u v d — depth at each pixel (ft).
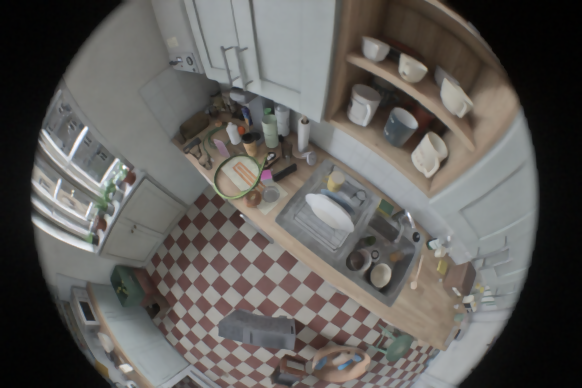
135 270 4.467
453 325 1.972
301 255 2.743
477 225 0.731
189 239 5.820
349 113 1.367
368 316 4.575
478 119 0.495
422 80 0.778
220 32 1.072
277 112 2.971
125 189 3.322
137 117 2.529
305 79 1.142
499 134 0.258
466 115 0.680
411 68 0.603
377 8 0.534
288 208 3.042
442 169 1.025
